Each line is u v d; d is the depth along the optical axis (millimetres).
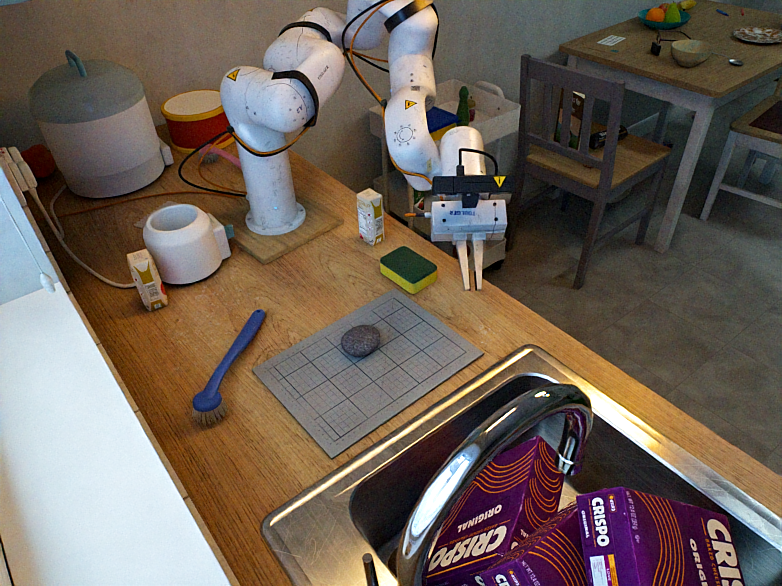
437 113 2073
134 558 527
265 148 1107
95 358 720
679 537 643
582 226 2787
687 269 2512
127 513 561
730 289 2403
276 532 737
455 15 2183
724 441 808
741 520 722
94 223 1305
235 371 950
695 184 3019
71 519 559
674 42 2291
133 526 551
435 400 885
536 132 2839
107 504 569
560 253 2638
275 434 853
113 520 556
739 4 3400
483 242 973
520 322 1003
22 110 1494
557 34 2578
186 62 1680
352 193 1349
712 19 2678
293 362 952
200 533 542
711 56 2338
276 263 1162
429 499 404
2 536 550
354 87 2071
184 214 1133
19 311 794
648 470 813
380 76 2115
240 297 1089
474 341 975
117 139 1302
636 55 2385
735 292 2388
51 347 739
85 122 1252
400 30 1077
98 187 1353
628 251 2625
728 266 2514
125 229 1281
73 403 668
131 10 1530
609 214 2852
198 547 532
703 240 2660
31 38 1430
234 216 1273
